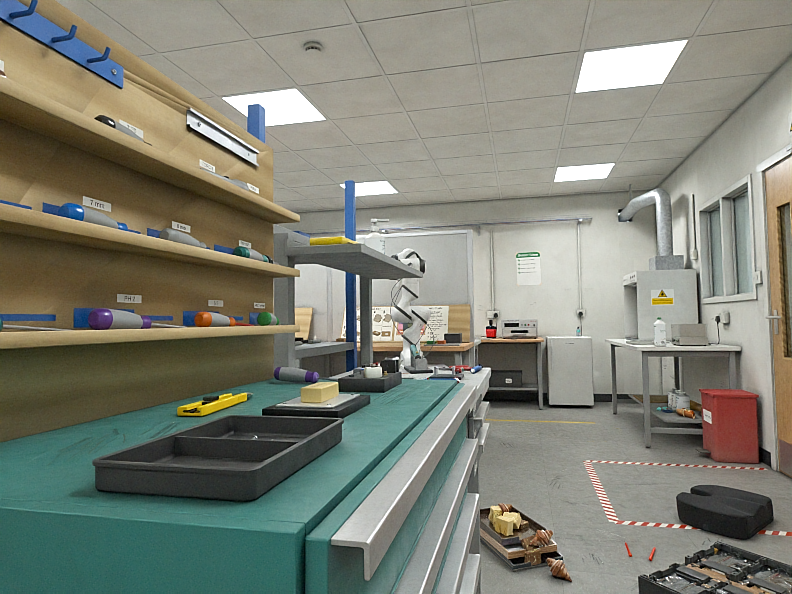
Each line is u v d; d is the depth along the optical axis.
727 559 1.907
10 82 0.534
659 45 2.998
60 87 0.672
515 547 2.260
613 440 4.372
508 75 3.341
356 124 4.139
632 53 3.085
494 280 6.762
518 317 6.671
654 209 6.356
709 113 4.009
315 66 3.190
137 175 0.804
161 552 0.344
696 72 3.333
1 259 0.590
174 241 0.820
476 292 6.809
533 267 6.655
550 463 3.704
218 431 0.574
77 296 0.690
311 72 3.266
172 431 0.633
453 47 2.990
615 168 5.452
